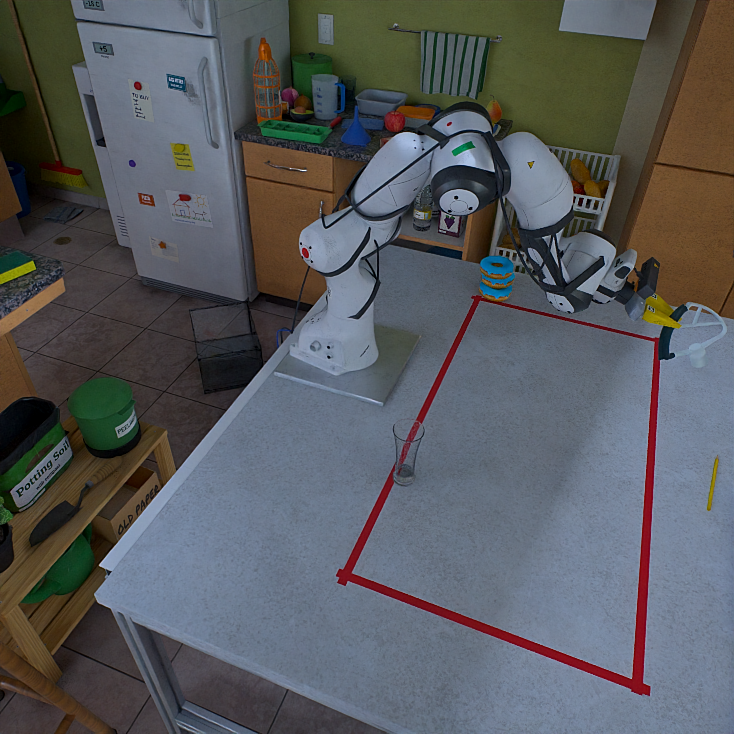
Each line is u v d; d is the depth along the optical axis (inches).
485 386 59.31
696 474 51.62
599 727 36.44
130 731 61.63
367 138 92.85
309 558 44.49
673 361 63.10
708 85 76.43
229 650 39.27
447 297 70.87
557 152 103.48
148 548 44.72
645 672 38.98
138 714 62.85
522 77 98.51
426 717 36.58
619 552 45.63
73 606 66.47
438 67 99.68
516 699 37.51
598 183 97.84
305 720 62.88
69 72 128.32
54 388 99.39
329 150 91.16
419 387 58.92
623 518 47.98
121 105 98.18
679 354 56.55
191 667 66.56
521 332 66.14
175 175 102.69
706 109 78.02
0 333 56.46
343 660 39.00
